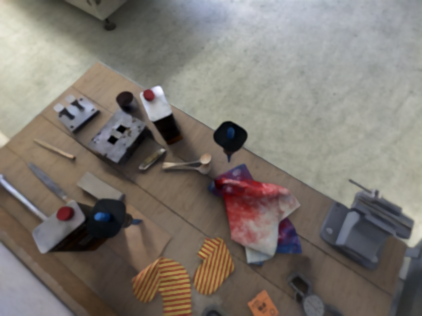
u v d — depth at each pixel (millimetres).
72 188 741
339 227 674
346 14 2266
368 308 604
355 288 623
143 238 675
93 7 1938
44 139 814
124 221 549
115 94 892
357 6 2313
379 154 1658
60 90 1913
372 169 1613
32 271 579
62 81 1952
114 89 902
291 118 1787
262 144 1698
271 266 646
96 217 465
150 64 2022
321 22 2223
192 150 793
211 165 770
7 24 2244
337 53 2058
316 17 2252
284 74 1965
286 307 606
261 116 1796
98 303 588
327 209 708
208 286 624
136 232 682
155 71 1989
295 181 745
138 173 760
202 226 691
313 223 692
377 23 2211
